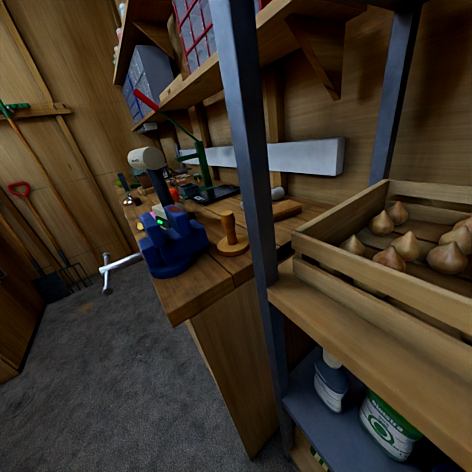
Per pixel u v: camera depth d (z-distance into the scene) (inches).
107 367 45.90
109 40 64.61
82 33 60.80
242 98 7.47
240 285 15.92
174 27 39.53
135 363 45.63
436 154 15.74
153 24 37.36
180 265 15.99
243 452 30.19
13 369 47.07
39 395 42.84
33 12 54.50
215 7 6.72
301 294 11.28
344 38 16.40
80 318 61.57
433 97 14.70
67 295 72.97
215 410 35.36
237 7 6.42
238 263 16.17
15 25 53.48
